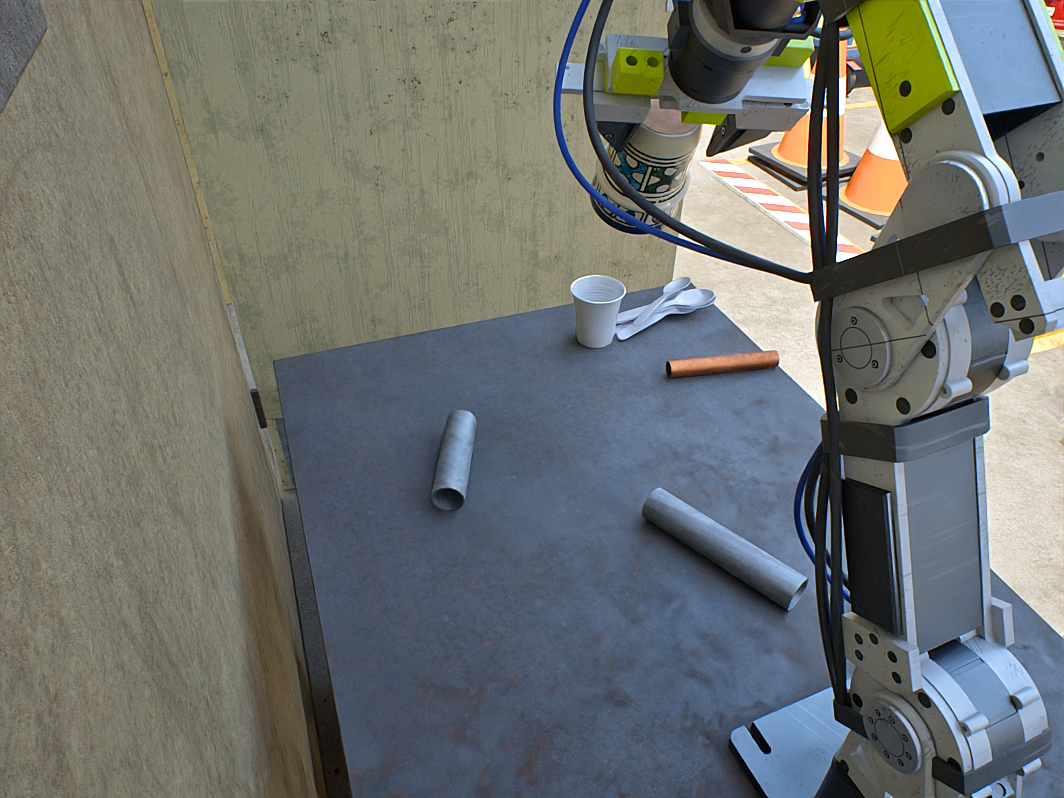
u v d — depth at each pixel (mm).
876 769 459
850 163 2984
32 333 317
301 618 1403
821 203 384
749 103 535
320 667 1325
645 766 570
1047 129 337
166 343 642
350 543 737
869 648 438
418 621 668
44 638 260
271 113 1187
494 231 1431
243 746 579
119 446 416
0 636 228
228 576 694
